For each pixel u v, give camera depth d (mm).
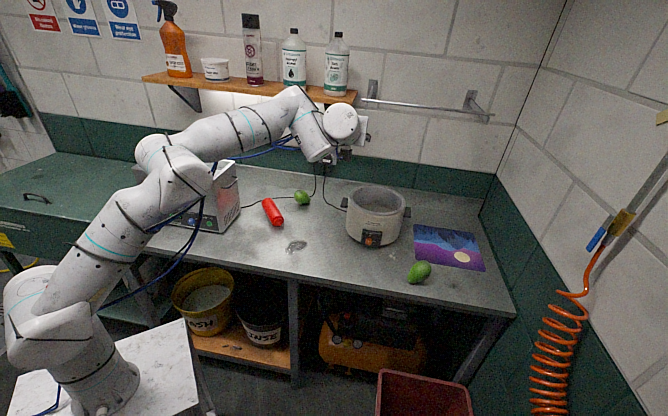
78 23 1308
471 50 1114
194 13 1210
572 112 869
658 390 514
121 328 1790
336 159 1428
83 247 557
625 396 574
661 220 556
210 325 1520
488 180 1375
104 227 559
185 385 855
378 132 1342
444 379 1606
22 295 580
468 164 1350
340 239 1232
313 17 1145
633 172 633
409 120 1290
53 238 1293
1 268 2102
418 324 1347
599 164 733
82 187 1392
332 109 798
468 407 1189
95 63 1399
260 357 1510
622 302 611
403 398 1363
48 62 1437
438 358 1767
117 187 1414
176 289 1535
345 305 2023
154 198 583
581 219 766
